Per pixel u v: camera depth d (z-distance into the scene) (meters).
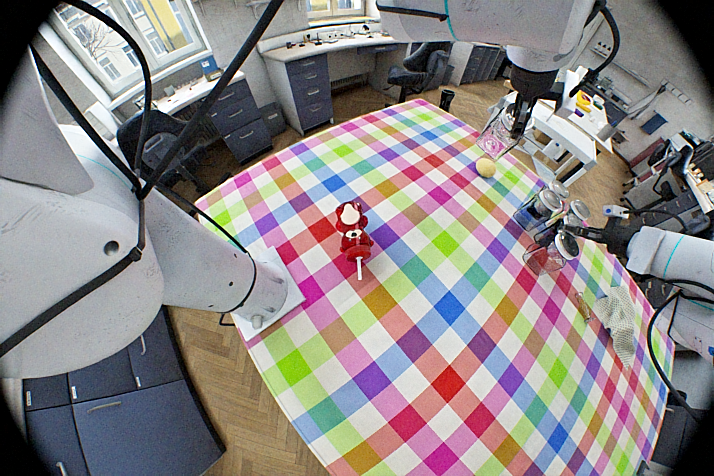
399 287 0.418
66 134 0.053
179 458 0.427
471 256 0.451
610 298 0.377
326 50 1.173
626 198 1.503
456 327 0.376
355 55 1.785
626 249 0.209
